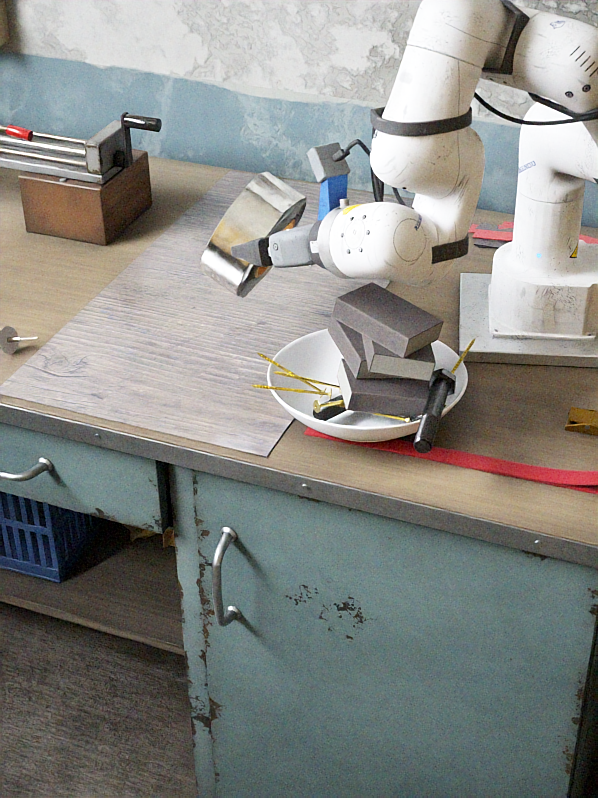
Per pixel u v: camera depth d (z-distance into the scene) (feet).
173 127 6.809
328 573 4.927
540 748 4.999
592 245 5.362
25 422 5.004
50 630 7.560
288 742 5.579
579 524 4.351
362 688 5.207
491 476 4.574
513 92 5.992
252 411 4.916
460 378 4.846
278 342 5.325
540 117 4.855
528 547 4.379
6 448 5.249
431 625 4.866
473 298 5.500
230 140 6.718
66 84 6.922
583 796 6.140
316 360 5.088
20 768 6.725
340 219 4.353
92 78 6.838
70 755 6.792
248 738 5.671
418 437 4.365
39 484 5.291
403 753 5.326
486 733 5.070
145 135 6.904
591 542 4.276
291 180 6.639
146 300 5.625
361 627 5.018
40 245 6.077
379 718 5.266
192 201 6.449
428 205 4.410
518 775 5.131
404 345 4.537
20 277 5.821
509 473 4.572
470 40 4.072
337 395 4.951
